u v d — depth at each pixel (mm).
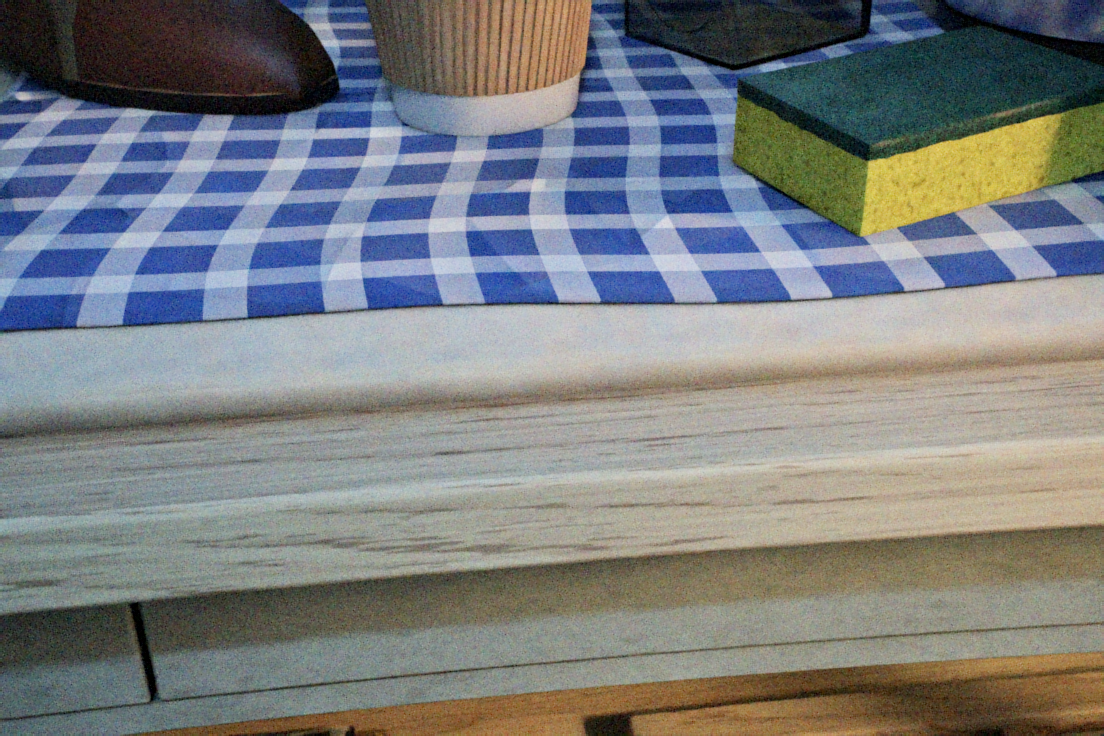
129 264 391
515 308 363
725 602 389
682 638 394
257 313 361
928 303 359
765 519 317
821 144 399
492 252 393
